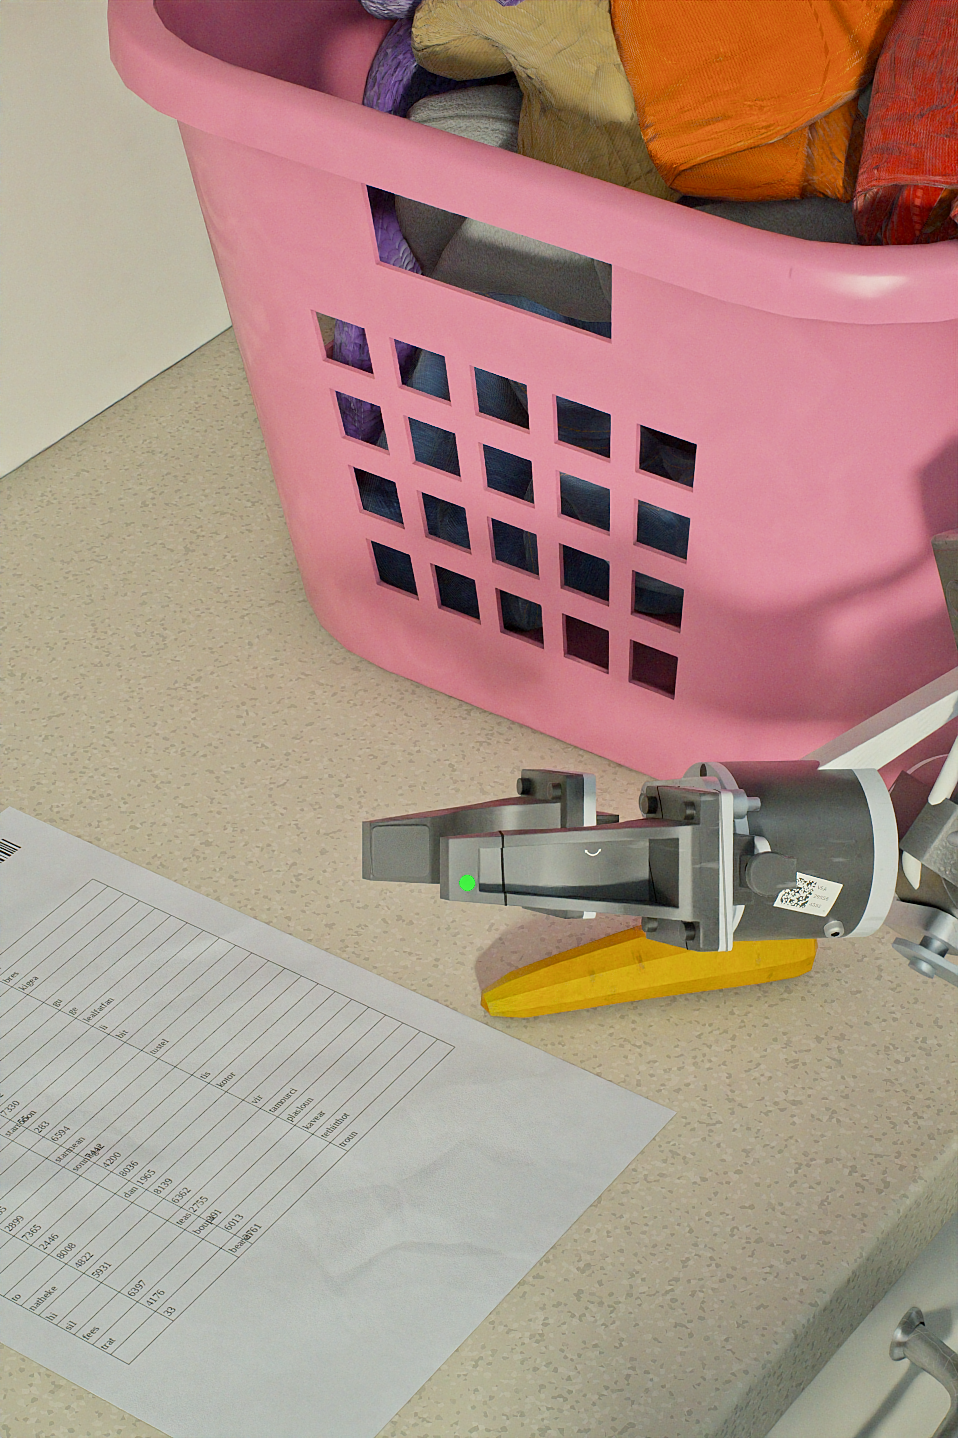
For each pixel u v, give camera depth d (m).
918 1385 1.316
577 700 1.332
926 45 1.146
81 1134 1.180
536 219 1.159
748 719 1.285
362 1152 1.173
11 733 1.361
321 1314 1.114
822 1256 1.134
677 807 1.021
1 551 1.462
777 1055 1.211
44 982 1.243
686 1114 1.188
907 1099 1.193
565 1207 1.152
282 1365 1.097
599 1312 1.115
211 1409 1.082
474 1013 1.229
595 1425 1.077
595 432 1.377
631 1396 1.086
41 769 1.343
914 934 1.123
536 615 1.363
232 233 1.284
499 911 1.274
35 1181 1.163
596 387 1.216
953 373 1.165
